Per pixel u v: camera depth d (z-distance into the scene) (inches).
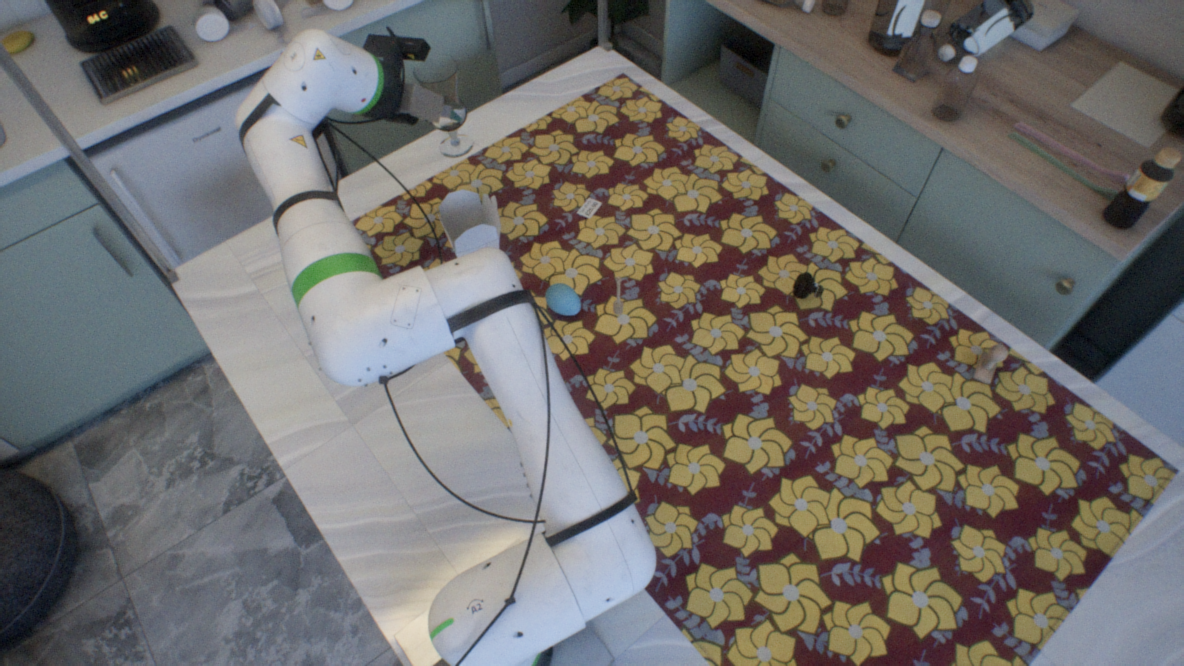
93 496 79.28
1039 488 47.13
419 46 46.69
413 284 36.86
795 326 55.27
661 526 46.63
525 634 33.93
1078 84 61.35
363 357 35.90
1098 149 56.57
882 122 63.43
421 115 48.85
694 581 44.54
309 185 40.48
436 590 44.78
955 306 55.91
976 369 51.92
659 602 43.89
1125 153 56.23
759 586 44.23
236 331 56.81
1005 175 55.40
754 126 82.60
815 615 43.11
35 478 75.50
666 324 55.78
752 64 80.91
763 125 76.53
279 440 51.14
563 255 60.14
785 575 44.55
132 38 67.83
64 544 71.94
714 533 46.24
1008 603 43.02
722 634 42.69
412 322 36.35
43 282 67.60
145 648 69.79
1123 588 43.24
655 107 70.78
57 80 65.41
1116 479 47.25
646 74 73.94
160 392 86.90
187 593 72.83
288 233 38.71
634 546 35.95
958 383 51.92
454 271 37.78
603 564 35.24
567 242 60.96
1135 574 43.69
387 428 51.43
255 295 58.86
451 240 59.56
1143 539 44.91
